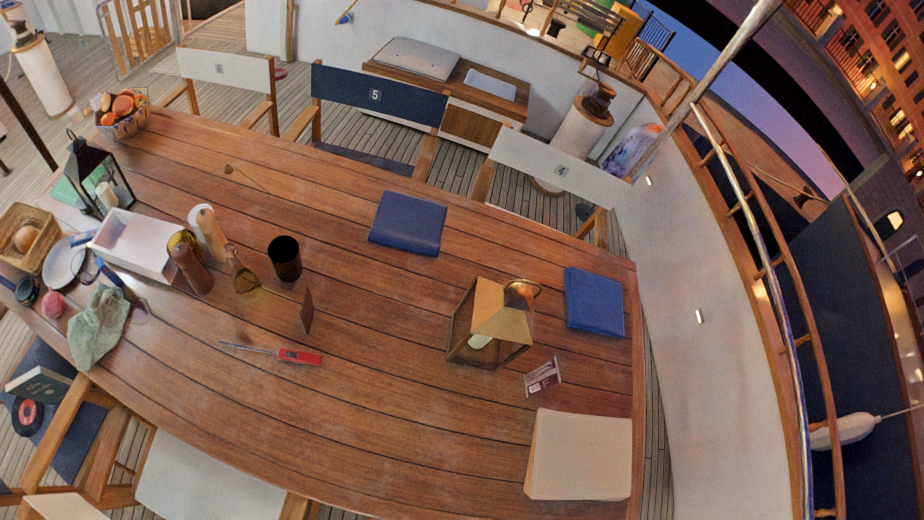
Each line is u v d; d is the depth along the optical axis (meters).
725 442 1.271
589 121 1.872
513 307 0.615
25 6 1.299
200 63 1.024
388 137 2.223
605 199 1.331
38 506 0.207
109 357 0.498
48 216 0.508
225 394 0.588
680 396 1.648
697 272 1.705
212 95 1.972
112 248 0.617
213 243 0.668
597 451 0.738
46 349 0.559
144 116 0.788
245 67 1.053
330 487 0.567
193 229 0.745
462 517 0.608
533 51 2.186
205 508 0.601
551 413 0.763
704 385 1.506
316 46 2.339
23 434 0.394
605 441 0.757
